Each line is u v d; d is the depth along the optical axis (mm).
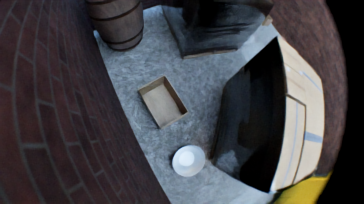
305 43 1038
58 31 510
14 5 175
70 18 792
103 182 351
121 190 425
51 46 404
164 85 1554
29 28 265
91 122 525
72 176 239
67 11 757
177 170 1239
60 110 337
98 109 694
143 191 646
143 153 1359
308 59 1095
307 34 878
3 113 127
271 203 877
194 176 1263
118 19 1118
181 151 1336
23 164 127
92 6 963
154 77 1597
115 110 1103
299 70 442
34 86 250
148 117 1481
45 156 194
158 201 786
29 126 188
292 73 444
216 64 1594
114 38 1373
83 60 791
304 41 1047
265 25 1751
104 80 1217
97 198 267
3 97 137
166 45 1705
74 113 416
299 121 381
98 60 1343
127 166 662
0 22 128
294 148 346
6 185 67
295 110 403
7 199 51
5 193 55
